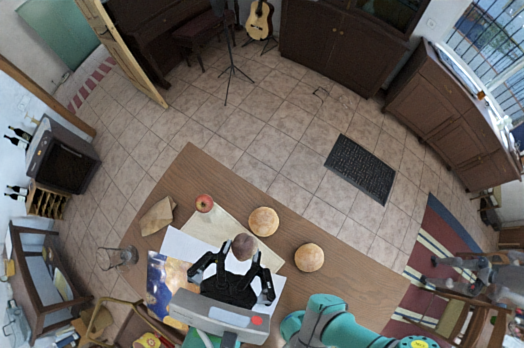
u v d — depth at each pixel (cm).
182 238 49.6
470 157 95.0
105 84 186.7
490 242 93.4
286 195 133.5
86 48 216.4
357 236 121.5
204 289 18.9
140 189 135.6
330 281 44.9
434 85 87.8
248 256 27.1
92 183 137.3
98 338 74.4
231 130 151.9
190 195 54.2
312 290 44.3
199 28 131.1
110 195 133.5
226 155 144.5
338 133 150.2
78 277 100.7
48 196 93.9
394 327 87.3
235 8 169.7
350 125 153.0
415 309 90.3
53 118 89.9
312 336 24.4
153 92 134.2
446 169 136.9
